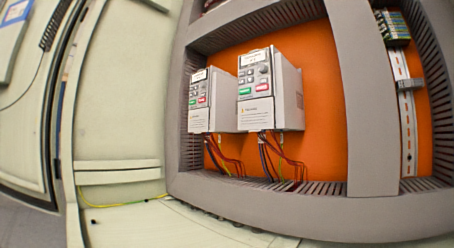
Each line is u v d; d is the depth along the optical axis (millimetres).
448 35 127
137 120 420
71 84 237
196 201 378
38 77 177
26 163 133
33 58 158
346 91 229
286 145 379
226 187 331
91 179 262
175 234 258
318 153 338
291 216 252
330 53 342
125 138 382
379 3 262
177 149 437
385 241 161
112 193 319
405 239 142
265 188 304
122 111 380
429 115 215
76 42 2926
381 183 186
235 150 455
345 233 200
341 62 236
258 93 278
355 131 217
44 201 147
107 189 310
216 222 339
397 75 258
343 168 306
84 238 140
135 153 404
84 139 277
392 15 232
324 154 331
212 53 545
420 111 228
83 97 280
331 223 215
